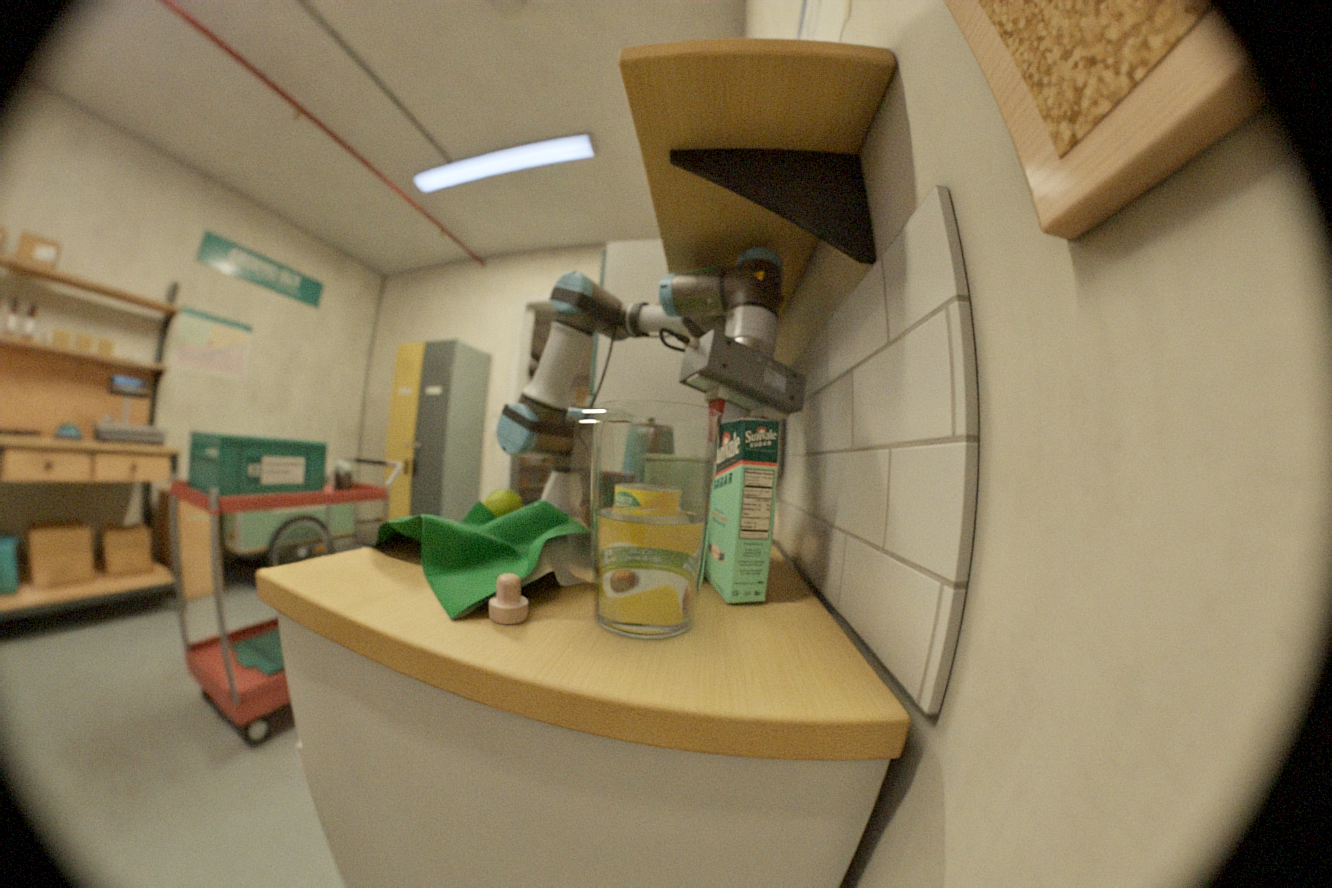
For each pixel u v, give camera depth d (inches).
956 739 4.87
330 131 52.34
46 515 27.44
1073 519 3.50
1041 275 4.02
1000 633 4.59
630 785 7.13
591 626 10.46
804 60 7.51
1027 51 2.46
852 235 10.61
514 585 10.23
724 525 13.78
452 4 34.55
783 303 24.73
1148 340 2.31
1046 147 2.84
